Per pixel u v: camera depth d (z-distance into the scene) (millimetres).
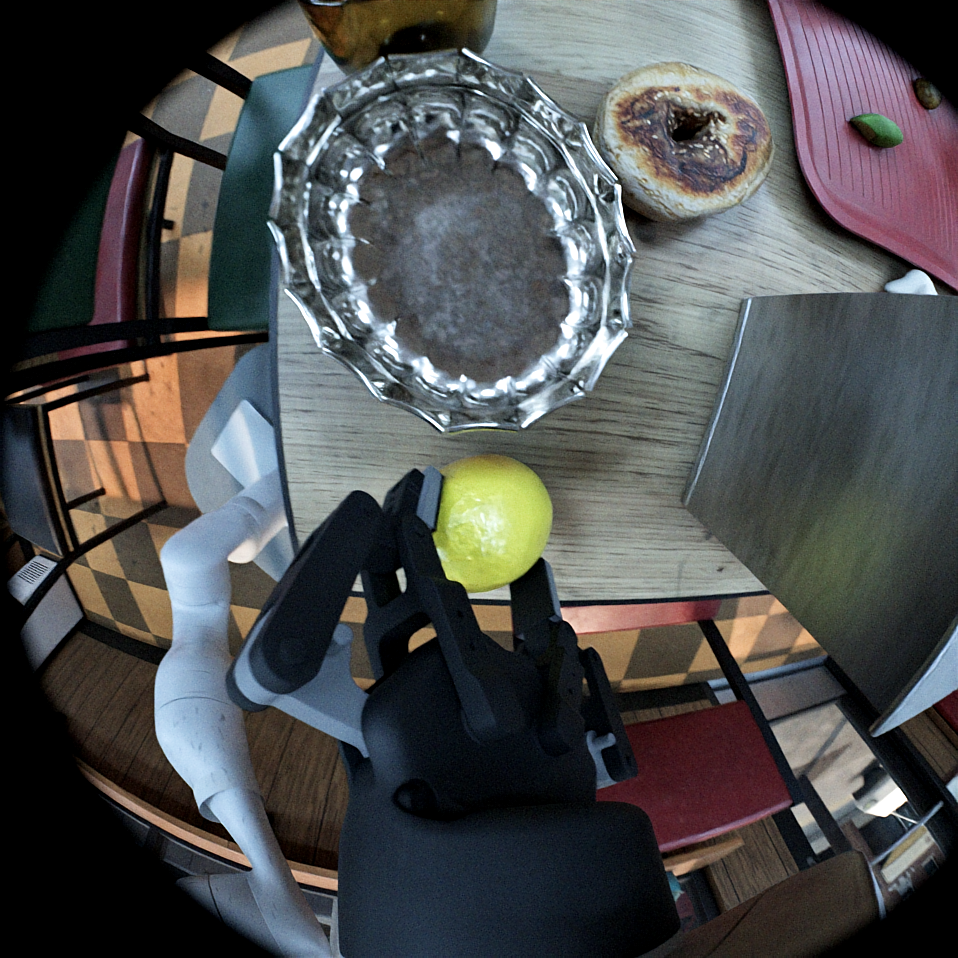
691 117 118
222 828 565
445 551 136
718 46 118
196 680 219
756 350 170
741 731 473
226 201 303
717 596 264
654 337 187
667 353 191
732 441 183
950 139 130
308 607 61
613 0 102
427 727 67
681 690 1451
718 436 196
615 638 1294
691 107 113
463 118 116
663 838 339
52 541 397
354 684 66
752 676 1561
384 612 98
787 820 872
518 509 149
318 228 123
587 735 121
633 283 175
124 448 770
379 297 149
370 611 101
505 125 119
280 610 56
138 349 350
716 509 189
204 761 168
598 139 131
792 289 184
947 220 165
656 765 435
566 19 108
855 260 179
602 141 123
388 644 98
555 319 165
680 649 1379
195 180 544
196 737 178
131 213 260
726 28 111
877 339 100
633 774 112
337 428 181
